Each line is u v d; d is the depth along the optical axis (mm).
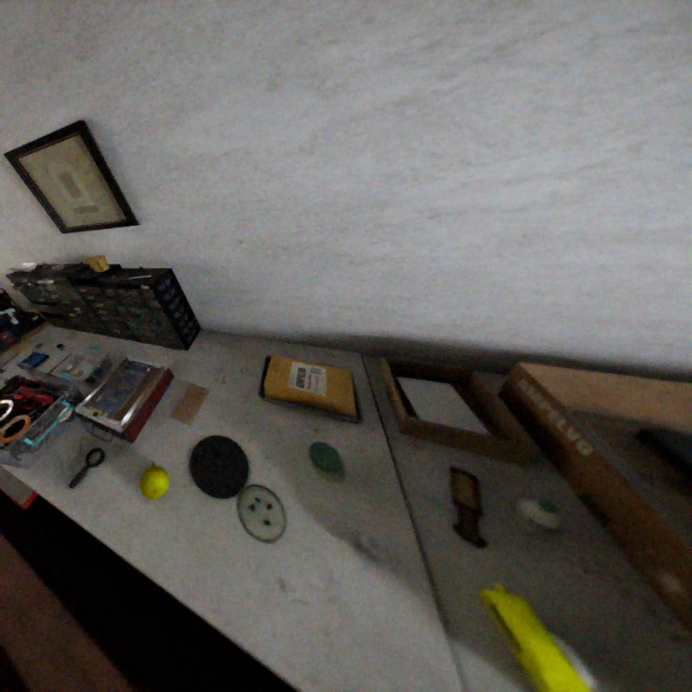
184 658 500
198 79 566
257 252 801
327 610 383
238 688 520
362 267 698
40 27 625
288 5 444
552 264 532
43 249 1301
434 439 574
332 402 660
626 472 379
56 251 1264
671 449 365
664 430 387
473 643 345
